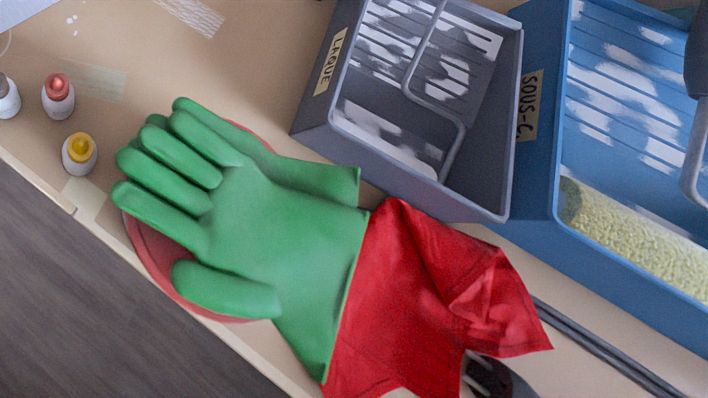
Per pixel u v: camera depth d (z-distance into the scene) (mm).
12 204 1094
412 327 333
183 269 256
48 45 477
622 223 316
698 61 372
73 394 893
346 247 261
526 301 335
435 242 347
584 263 326
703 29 381
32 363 921
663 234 312
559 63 383
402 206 366
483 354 325
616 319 335
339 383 311
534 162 352
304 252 259
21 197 1103
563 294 345
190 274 254
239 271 257
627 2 416
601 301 342
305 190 293
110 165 406
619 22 419
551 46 405
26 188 1115
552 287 347
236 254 259
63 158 361
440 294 337
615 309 339
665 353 324
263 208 274
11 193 1109
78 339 942
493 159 350
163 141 298
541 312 333
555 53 396
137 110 434
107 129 424
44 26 491
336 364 318
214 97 441
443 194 332
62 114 402
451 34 420
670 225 367
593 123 387
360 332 331
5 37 484
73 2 508
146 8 502
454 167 384
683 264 302
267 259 258
